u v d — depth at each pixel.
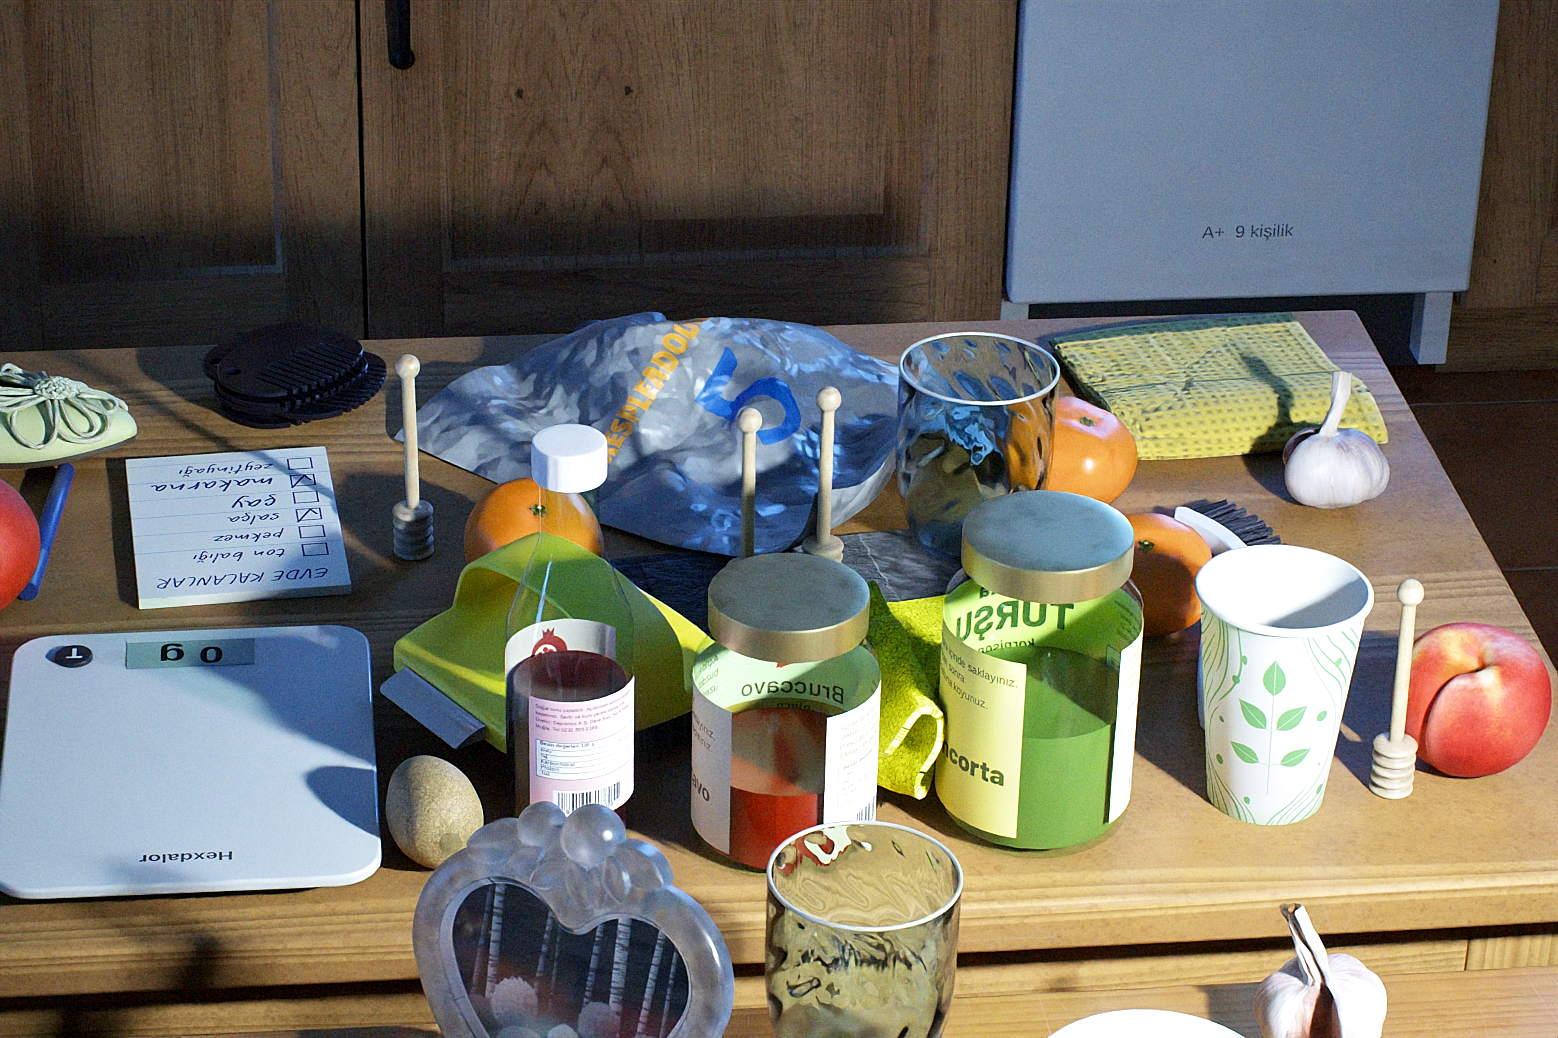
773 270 3.736
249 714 1.844
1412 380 3.930
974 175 3.712
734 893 1.755
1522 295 3.839
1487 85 3.701
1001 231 3.743
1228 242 3.749
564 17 3.592
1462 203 3.757
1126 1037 1.655
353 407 2.142
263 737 1.827
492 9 3.580
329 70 3.589
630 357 2.128
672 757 1.853
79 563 2.002
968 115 3.682
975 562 1.735
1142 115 3.676
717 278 3.733
